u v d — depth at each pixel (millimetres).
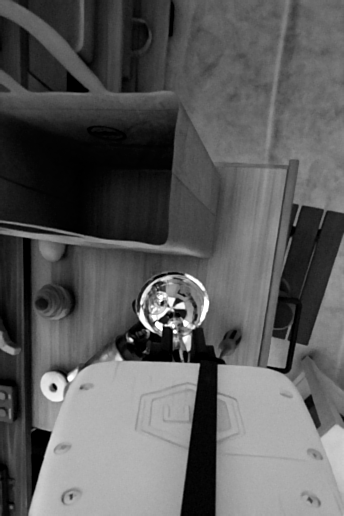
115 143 445
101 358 471
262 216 537
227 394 142
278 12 1080
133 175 566
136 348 471
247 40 1115
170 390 142
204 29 1135
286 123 1140
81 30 778
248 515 92
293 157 1157
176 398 139
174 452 110
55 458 108
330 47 1071
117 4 819
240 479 103
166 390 141
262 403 139
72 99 332
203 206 458
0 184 413
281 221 529
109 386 143
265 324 568
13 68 548
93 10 833
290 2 1067
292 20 1077
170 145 431
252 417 130
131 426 121
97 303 628
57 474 103
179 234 362
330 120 1111
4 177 417
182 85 1186
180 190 346
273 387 151
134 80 1138
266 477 105
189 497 86
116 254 601
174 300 269
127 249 571
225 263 564
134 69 1131
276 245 542
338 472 703
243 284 565
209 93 1171
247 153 1185
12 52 543
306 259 811
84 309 637
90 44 850
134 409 129
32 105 355
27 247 622
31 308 661
